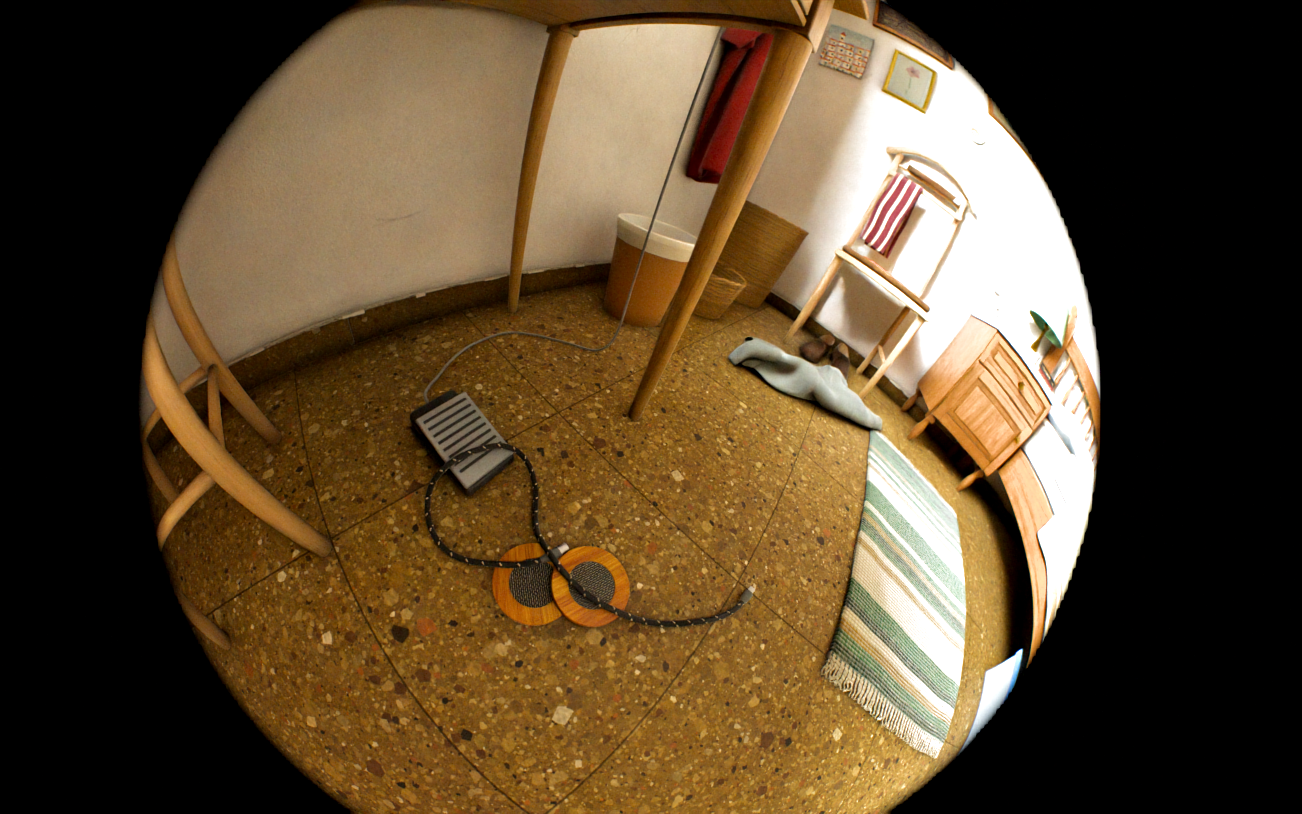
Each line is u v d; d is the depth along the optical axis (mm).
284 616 171
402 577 271
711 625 334
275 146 157
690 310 401
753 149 246
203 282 162
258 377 328
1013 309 596
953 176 559
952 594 425
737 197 288
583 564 342
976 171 478
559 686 246
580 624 289
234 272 212
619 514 420
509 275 694
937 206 705
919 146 625
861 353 1223
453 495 364
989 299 681
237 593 145
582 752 197
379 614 233
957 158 520
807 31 128
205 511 167
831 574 426
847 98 719
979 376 636
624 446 512
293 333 362
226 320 234
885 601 395
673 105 634
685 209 1043
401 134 310
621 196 783
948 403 754
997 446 625
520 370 569
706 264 350
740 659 305
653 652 296
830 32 524
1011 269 542
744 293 1233
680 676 280
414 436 403
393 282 486
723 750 215
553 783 164
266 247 245
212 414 130
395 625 232
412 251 477
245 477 141
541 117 401
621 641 298
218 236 153
